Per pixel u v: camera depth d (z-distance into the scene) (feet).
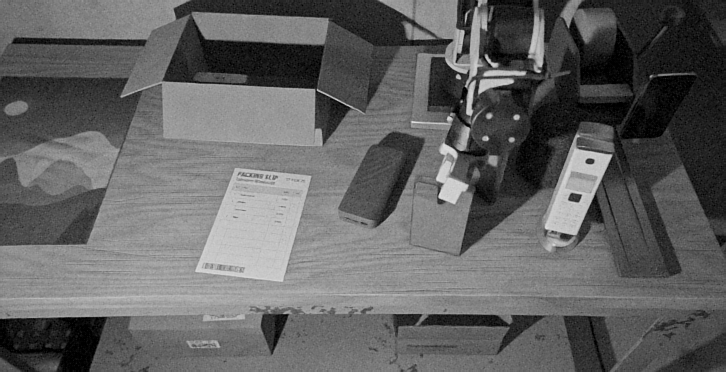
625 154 3.346
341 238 3.034
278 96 3.079
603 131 2.589
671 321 3.120
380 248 2.991
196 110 3.123
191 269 2.941
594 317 5.912
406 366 4.891
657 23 4.017
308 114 3.081
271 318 4.913
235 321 4.539
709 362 5.628
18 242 3.063
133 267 2.957
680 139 4.945
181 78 3.386
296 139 3.106
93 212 3.171
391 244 3.004
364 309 3.033
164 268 2.948
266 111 3.096
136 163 3.384
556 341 5.006
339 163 3.356
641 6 3.909
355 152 3.406
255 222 3.105
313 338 5.060
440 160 3.353
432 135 3.476
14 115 3.633
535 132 2.935
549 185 3.115
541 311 3.017
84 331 5.576
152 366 4.951
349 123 3.554
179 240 3.050
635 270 2.842
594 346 5.727
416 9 3.919
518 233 3.031
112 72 3.873
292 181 3.275
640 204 3.081
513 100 1.948
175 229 3.094
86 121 3.594
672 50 4.200
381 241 3.017
